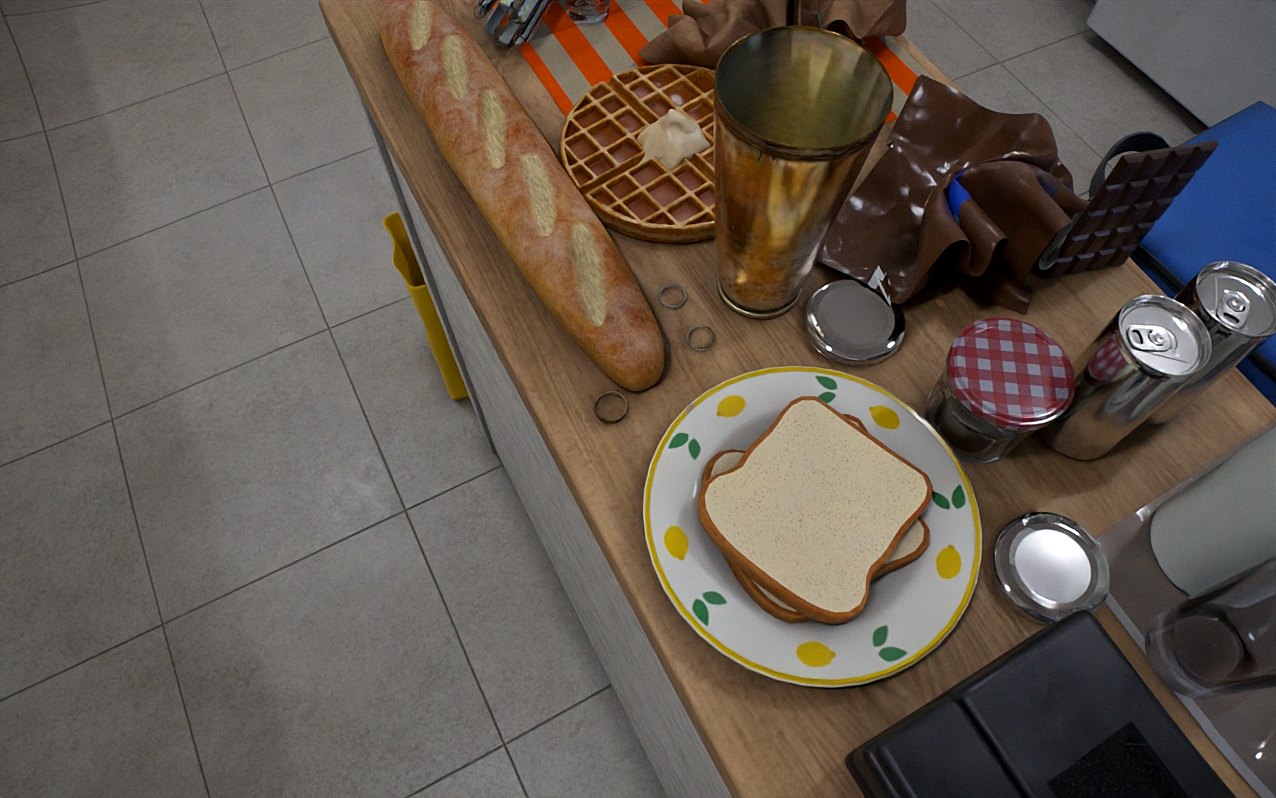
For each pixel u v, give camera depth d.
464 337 0.987
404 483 1.483
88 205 1.791
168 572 1.392
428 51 0.607
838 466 0.471
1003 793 0.358
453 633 1.355
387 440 1.524
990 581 0.473
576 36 0.697
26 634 1.333
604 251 0.527
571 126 0.626
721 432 0.499
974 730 0.372
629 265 0.580
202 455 1.501
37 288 1.678
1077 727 0.376
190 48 2.052
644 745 1.199
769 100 0.482
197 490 1.467
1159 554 0.475
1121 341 0.426
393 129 0.640
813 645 0.438
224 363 1.597
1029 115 0.605
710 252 0.587
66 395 1.555
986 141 0.627
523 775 1.253
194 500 1.457
